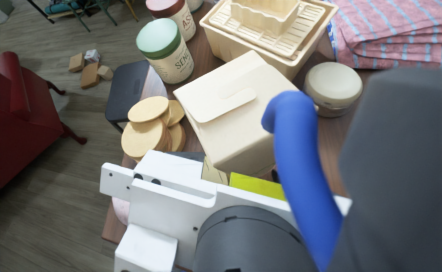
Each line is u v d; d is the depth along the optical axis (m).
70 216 1.280
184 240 0.115
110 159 1.403
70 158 1.529
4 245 1.330
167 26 0.373
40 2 3.667
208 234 0.099
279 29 0.284
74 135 1.493
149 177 0.130
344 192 0.248
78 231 1.211
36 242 1.265
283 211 0.100
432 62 0.272
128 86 0.833
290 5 0.293
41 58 2.525
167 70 0.391
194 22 0.522
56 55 2.434
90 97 1.818
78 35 2.509
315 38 0.271
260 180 0.120
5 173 1.277
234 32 0.321
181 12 0.428
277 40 0.289
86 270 1.082
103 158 1.427
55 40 2.654
